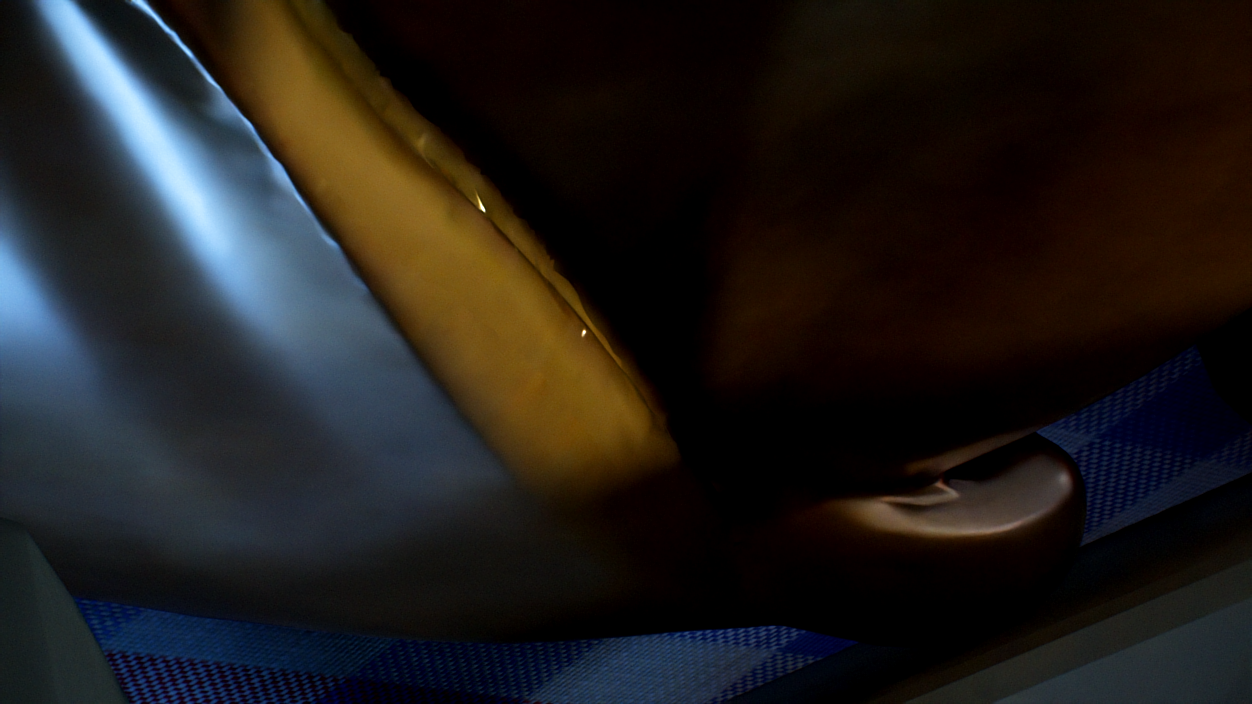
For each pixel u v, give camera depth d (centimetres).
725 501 10.6
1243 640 8.9
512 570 10.0
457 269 8.7
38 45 7.8
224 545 9.7
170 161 8.1
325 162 8.1
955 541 11.1
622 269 9.4
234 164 8.1
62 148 8.1
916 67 9.0
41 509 9.5
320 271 8.4
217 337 8.7
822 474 10.7
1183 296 10.2
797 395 10.1
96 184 8.2
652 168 9.1
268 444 9.2
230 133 8.0
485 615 10.3
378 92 8.4
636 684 29.8
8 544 7.7
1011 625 11.2
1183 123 9.3
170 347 8.8
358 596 10.1
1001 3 8.8
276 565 9.9
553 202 9.1
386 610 10.3
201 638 26.8
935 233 9.5
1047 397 10.6
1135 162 9.4
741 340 9.8
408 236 8.5
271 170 8.1
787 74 8.9
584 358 9.3
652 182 9.1
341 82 8.2
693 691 30.2
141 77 7.9
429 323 8.7
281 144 8.0
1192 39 9.0
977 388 10.3
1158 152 9.4
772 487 10.7
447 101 8.6
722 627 10.7
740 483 10.6
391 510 9.6
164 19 7.6
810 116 9.1
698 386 10.0
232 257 8.4
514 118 8.8
